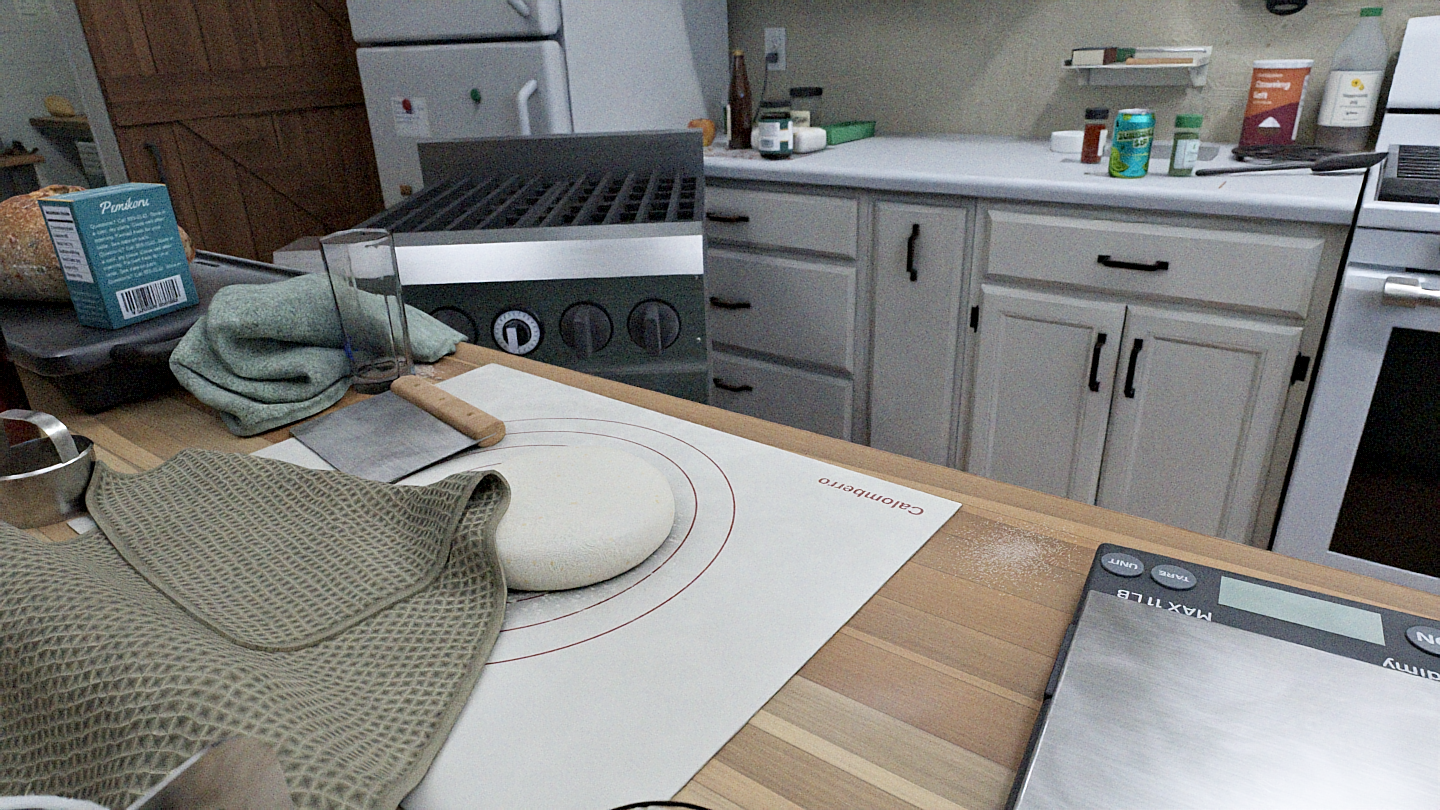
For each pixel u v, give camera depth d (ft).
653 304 4.155
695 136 6.048
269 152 9.168
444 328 3.020
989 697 1.325
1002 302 5.603
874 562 1.656
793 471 2.006
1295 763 1.074
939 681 1.361
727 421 2.290
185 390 2.649
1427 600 1.499
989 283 5.677
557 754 1.244
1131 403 5.338
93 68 7.895
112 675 1.164
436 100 7.445
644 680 1.379
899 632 1.474
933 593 1.570
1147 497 5.504
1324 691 1.184
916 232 5.786
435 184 5.907
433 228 4.741
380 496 1.867
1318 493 4.769
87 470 1.968
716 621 1.510
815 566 1.651
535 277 4.026
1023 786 1.058
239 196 9.059
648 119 7.597
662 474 1.843
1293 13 5.828
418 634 1.489
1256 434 4.981
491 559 1.574
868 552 1.688
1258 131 5.884
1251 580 1.441
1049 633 1.457
